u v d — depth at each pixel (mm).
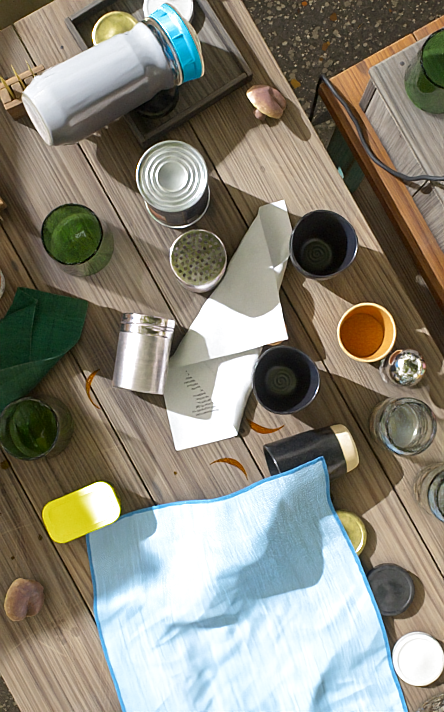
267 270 1320
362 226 1346
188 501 1309
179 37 1252
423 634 1318
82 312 1341
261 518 1257
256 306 1313
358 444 1336
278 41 2224
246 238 1327
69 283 1344
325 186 1348
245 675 1324
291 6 2227
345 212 1347
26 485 1335
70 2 1357
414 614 1329
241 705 1321
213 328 1318
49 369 1324
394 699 1324
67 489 1335
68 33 1355
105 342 1341
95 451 1336
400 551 1332
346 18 2226
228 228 1346
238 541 1253
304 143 1350
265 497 1259
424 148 1294
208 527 1267
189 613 1302
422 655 1315
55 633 1328
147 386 1276
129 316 1280
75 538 1284
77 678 1326
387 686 1324
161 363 1286
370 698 1324
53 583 1331
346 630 1315
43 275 1344
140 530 1325
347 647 1315
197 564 1293
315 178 1348
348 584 1320
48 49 1354
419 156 1295
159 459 1336
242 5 1356
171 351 1341
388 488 1334
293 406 1287
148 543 1321
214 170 1349
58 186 1348
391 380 1280
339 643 1314
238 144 1350
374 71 1298
